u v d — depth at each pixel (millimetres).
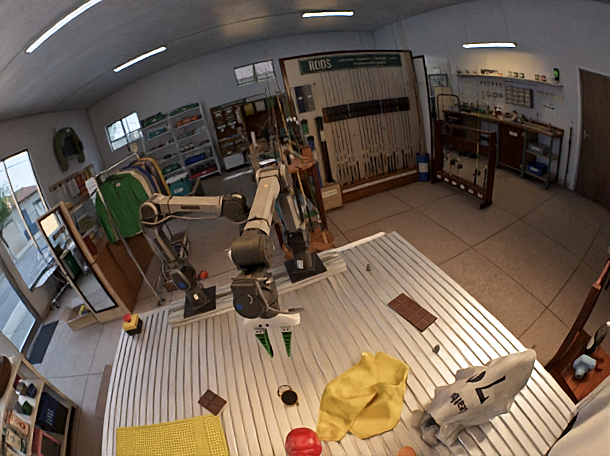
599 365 441
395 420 448
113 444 415
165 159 5806
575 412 219
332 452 423
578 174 2267
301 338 740
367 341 682
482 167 3693
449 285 789
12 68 788
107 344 1863
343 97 2869
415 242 2390
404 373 532
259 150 3355
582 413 195
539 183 2839
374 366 592
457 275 1879
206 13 2723
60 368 1527
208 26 3338
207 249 3104
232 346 766
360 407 484
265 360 689
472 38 3130
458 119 4069
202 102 5798
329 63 2602
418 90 3037
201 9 2507
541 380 372
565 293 1268
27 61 964
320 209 2682
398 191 3434
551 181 2810
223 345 774
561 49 1480
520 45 2228
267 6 3138
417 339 641
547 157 2485
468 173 3565
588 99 1506
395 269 919
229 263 2736
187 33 3300
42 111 2613
